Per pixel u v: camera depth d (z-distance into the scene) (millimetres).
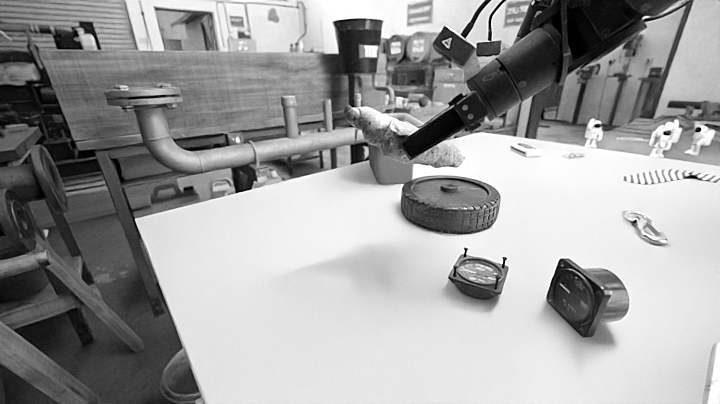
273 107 1517
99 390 1152
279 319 346
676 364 286
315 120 1680
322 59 1601
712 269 416
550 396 260
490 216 519
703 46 2490
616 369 282
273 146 1163
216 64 1311
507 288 388
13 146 1057
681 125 1617
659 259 439
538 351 301
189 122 1314
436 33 4126
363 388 270
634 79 5411
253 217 589
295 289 393
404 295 379
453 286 393
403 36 4295
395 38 4330
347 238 509
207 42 6837
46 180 900
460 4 3964
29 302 1263
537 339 315
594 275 316
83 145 1126
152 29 5464
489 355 298
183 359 1076
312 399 262
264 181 1793
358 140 1402
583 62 305
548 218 563
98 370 1230
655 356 294
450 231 515
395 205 629
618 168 825
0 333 644
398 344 312
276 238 514
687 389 264
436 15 4270
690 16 2502
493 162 898
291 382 276
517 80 318
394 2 4770
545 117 6680
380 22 1418
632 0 259
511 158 933
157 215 605
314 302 371
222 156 1057
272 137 1670
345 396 263
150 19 5407
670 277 402
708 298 365
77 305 1178
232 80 1368
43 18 4733
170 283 409
